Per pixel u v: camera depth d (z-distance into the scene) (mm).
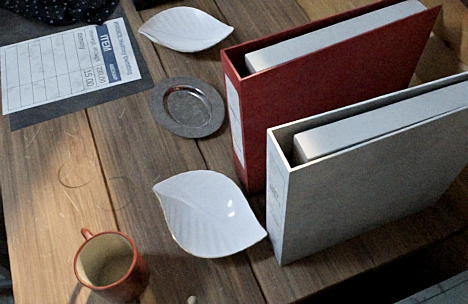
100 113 819
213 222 672
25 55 915
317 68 503
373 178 487
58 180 738
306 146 417
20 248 671
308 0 934
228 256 651
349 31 506
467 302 610
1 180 743
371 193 526
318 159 399
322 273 632
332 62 507
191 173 693
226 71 499
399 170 498
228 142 770
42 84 866
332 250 651
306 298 622
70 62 898
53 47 926
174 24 924
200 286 628
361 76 561
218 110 797
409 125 428
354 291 868
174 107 820
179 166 745
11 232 687
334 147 415
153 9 986
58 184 734
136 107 824
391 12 523
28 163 760
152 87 851
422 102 443
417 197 616
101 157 762
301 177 412
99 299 623
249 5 982
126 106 826
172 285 630
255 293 619
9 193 727
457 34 556
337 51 495
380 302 1182
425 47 625
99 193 721
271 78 479
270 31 931
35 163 760
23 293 631
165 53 904
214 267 643
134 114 815
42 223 694
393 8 527
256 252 653
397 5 529
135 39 931
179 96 836
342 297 871
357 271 632
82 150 772
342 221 574
